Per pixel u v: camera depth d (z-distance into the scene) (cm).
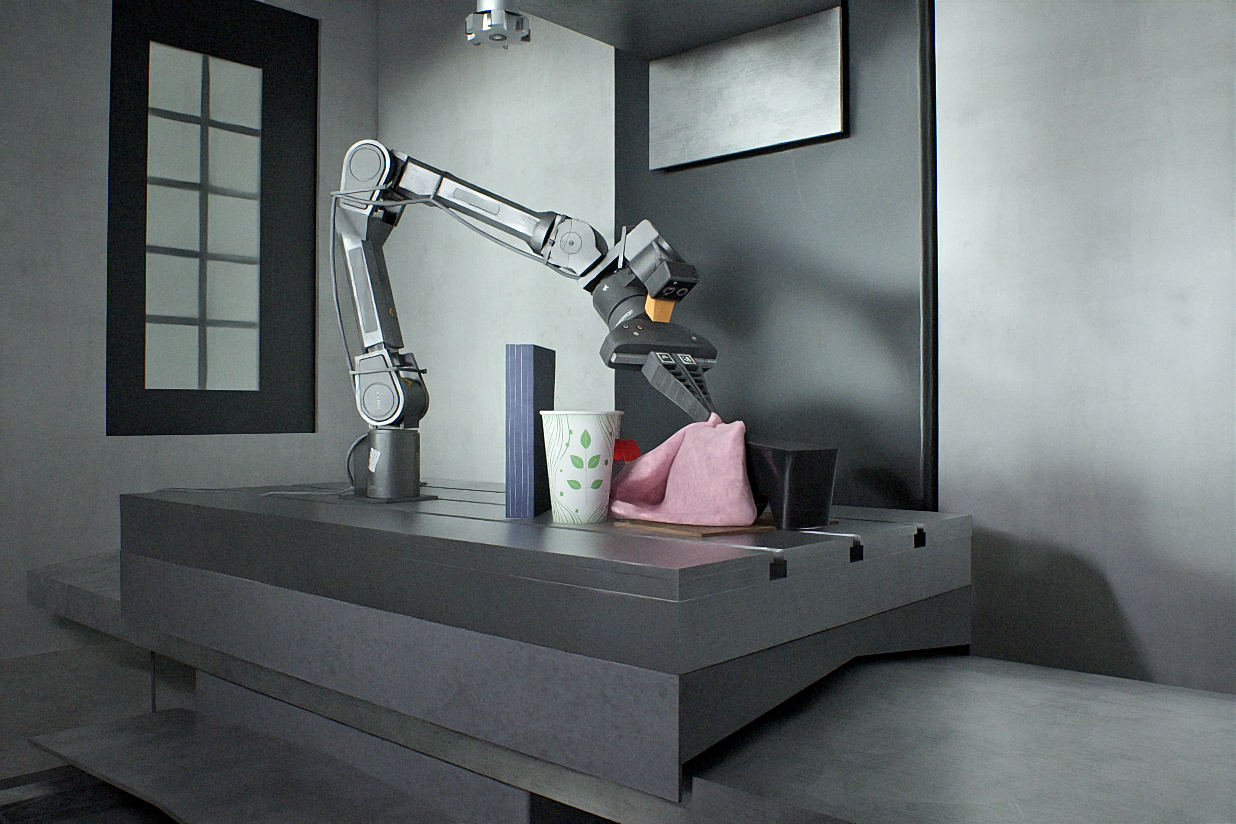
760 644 78.4
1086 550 128.5
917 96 141.5
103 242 186.1
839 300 149.8
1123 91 125.3
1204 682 119.1
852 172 148.3
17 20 174.4
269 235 213.0
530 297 197.1
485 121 206.2
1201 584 119.5
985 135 137.3
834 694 83.4
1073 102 129.5
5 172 173.4
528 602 81.0
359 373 122.3
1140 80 124.0
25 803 101.5
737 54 157.9
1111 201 126.4
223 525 114.6
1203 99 119.2
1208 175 118.9
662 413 172.2
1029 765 67.9
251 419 210.0
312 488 145.7
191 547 120.1
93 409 184.8
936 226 143.0
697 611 72.5
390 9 228.2
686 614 71.5
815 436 152.5
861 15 147.2
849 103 148.6
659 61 168.4
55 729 151.3
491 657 83.9
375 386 122.3
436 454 216.4
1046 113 131.8
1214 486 118.6
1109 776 65.1
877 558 92.4
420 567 90.3
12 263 174.4
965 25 139.1
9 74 173.6
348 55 225.4
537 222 120.1
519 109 199.4
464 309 210.3
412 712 91.1
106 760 103.5
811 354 153.0
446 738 89.8
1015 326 134.7
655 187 173.3
